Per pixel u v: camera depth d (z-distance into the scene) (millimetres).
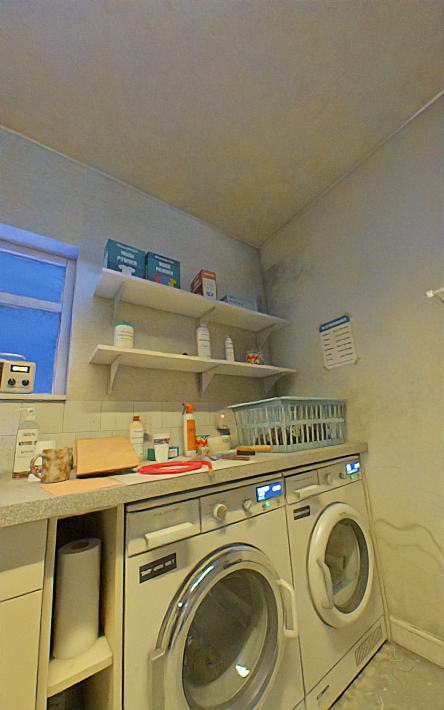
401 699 914
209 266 1829
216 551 792
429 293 806
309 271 1769
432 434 1134
